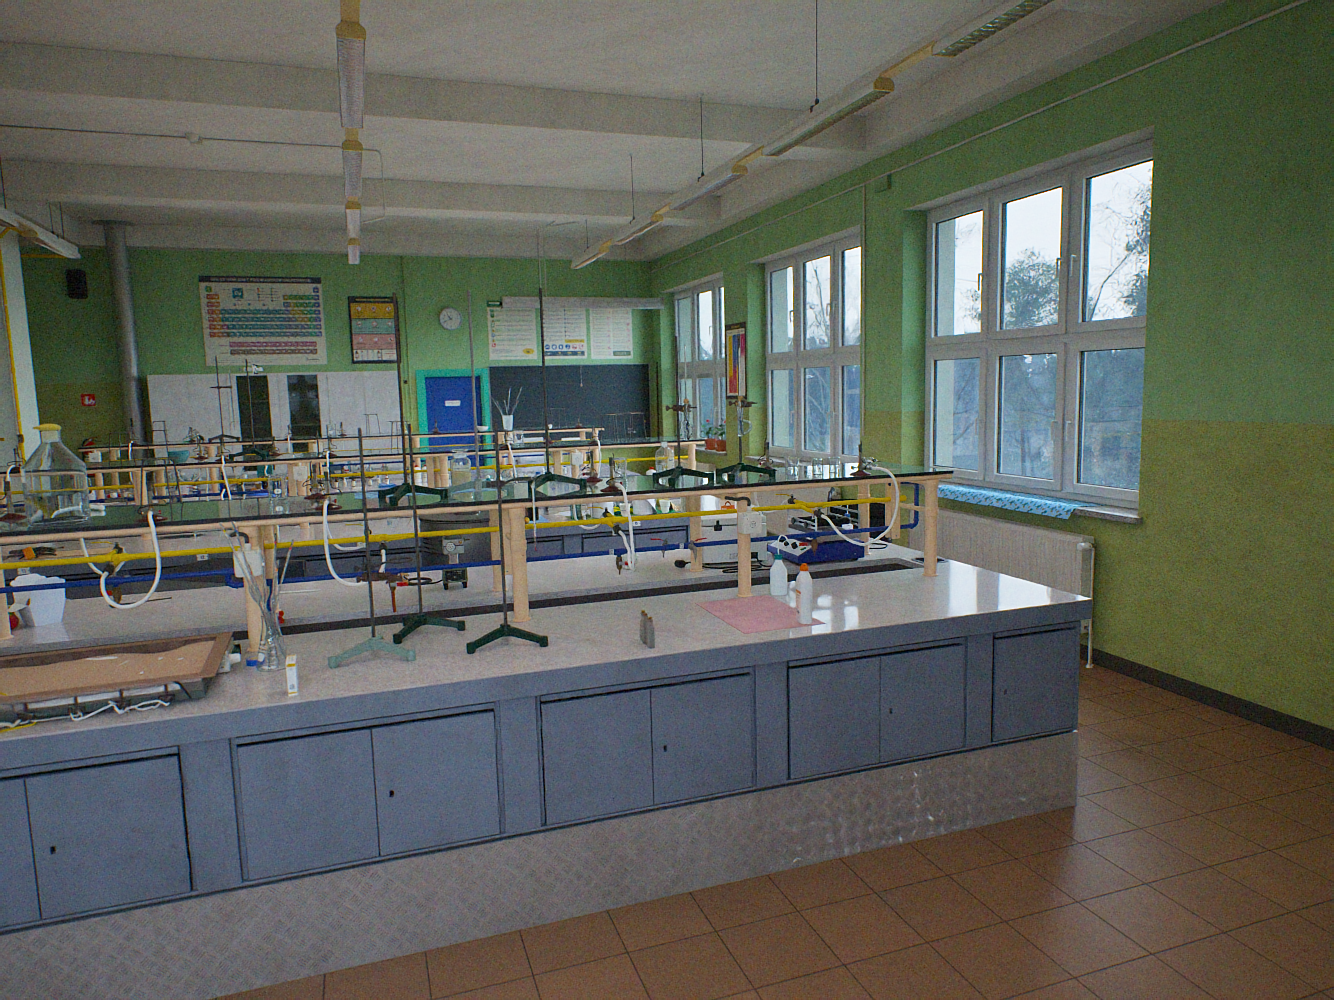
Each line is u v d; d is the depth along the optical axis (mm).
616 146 6786
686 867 3113
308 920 2702
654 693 3000
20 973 2459
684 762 3066
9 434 7814
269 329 11424
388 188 8768
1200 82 4570
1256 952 2723
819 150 7053
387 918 2782
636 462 13272
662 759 3037
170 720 2492
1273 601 4382
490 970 2730
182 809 2552
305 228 11213
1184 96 4662
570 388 12796
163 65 5470
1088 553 5388
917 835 3433
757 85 6293
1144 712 4684
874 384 7621
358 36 3506
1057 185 5790
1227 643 4633
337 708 2639
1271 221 4268
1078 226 5645
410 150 7744
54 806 2442
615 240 8527
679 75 6050
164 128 6938
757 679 3125
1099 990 2572
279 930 2677
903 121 6622
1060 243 5796
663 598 3753
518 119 6202
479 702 2779
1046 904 2999
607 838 3001
